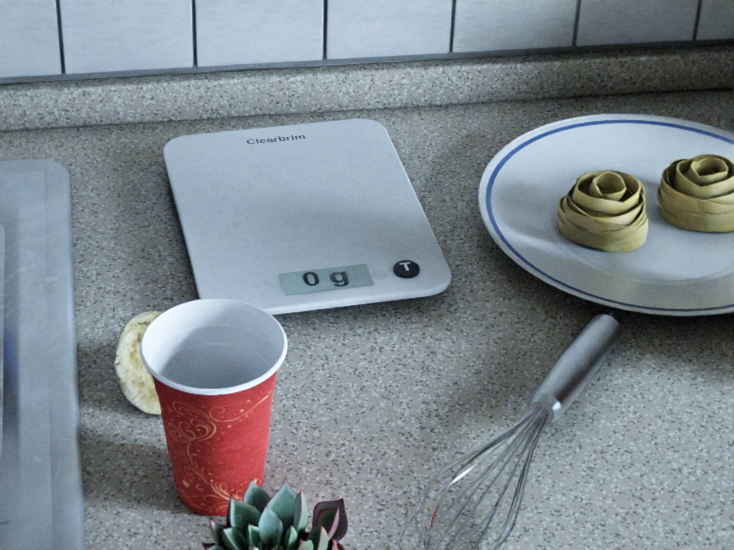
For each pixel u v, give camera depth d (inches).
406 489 38.84
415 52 51.67
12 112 50.16
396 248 45.19
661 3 52.03
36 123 50.52
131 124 51.11
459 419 40.83
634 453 40.05
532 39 52.07
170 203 47.81
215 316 37.43
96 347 42.59
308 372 42.07
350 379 41.90
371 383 41.81
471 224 47.43
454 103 52.52
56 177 48.32
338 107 51.91
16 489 38.25
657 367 42.64
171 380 37.53
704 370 42.60
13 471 38.78
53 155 49.61
